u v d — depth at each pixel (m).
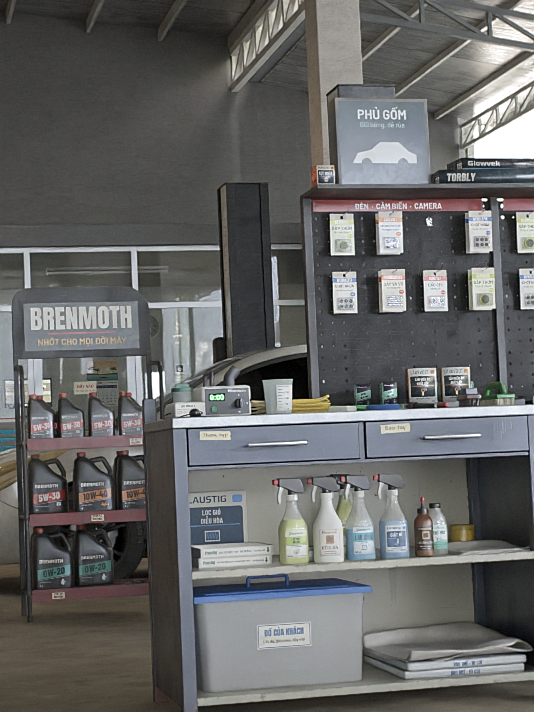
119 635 6.918
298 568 4.557
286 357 10.007
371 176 6.859
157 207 18.246
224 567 4.602
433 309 7.009
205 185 18.378
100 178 18.114
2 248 14.369
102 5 17.590
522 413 4.725
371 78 17.892
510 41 14.808
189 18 17.926
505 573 5.022
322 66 14.200
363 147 6.859
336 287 6.912
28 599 7.660
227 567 4.596
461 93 18.091
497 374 7.091
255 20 17.242
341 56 14.246
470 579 5.229
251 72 17.645
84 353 8.162
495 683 5.047
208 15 17.778
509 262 7.142
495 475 5.082
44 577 7.737
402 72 17.521
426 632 5.046
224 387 4.872
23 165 17.930
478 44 16.222
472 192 6.963
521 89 17.298
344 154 6.835
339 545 4.632
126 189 18.167
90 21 17.799
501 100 17.866
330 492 5.037
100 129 18.161
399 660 4.729
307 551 4.631
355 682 4.642
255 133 18.558
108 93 18.197
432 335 7.036
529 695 4.776
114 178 18.152
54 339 8.132
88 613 7.993
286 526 4.614
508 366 7.105
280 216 18.551
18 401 8.066
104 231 14.472
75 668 5.868
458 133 19.152
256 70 17.564
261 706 4.789
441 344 7.042
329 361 6.921
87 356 8.164
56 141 18.024
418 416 4.652
